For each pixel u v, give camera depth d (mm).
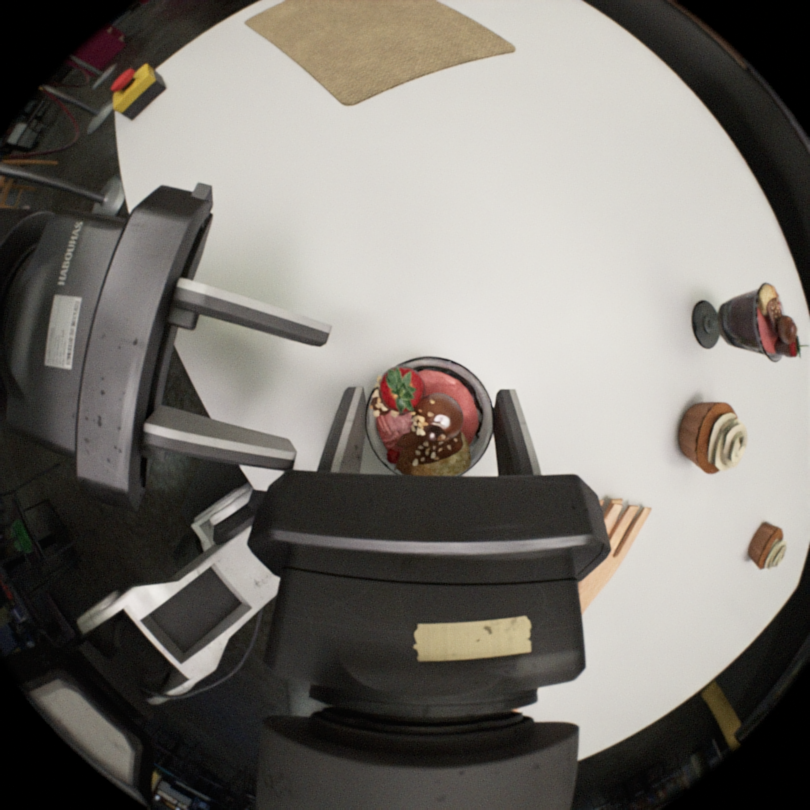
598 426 247
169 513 1131
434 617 72
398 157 230
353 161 233
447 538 85
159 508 1134
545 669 58
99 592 1330
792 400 218
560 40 186
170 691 255
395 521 90
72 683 104
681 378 235
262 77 220
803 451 222
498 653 62
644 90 186
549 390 247
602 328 237
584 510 88
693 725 1297
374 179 234
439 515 91
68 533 1281
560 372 244
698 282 221
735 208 198
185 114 229
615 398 243
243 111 228
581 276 233
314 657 63
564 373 244
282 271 249
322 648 65
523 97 210
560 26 178
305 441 266
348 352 254
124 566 1231
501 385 249
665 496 250
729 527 248
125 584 1258
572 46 186
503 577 78
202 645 324
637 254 225
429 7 187
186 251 92
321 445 265
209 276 254
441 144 226
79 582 1364
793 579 246
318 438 265
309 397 261
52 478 1229
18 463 1300
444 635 67
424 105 220
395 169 232
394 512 92
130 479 85
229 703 1354
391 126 225
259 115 229
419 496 96
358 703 52
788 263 192
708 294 221
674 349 233
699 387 234
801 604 254
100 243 67
